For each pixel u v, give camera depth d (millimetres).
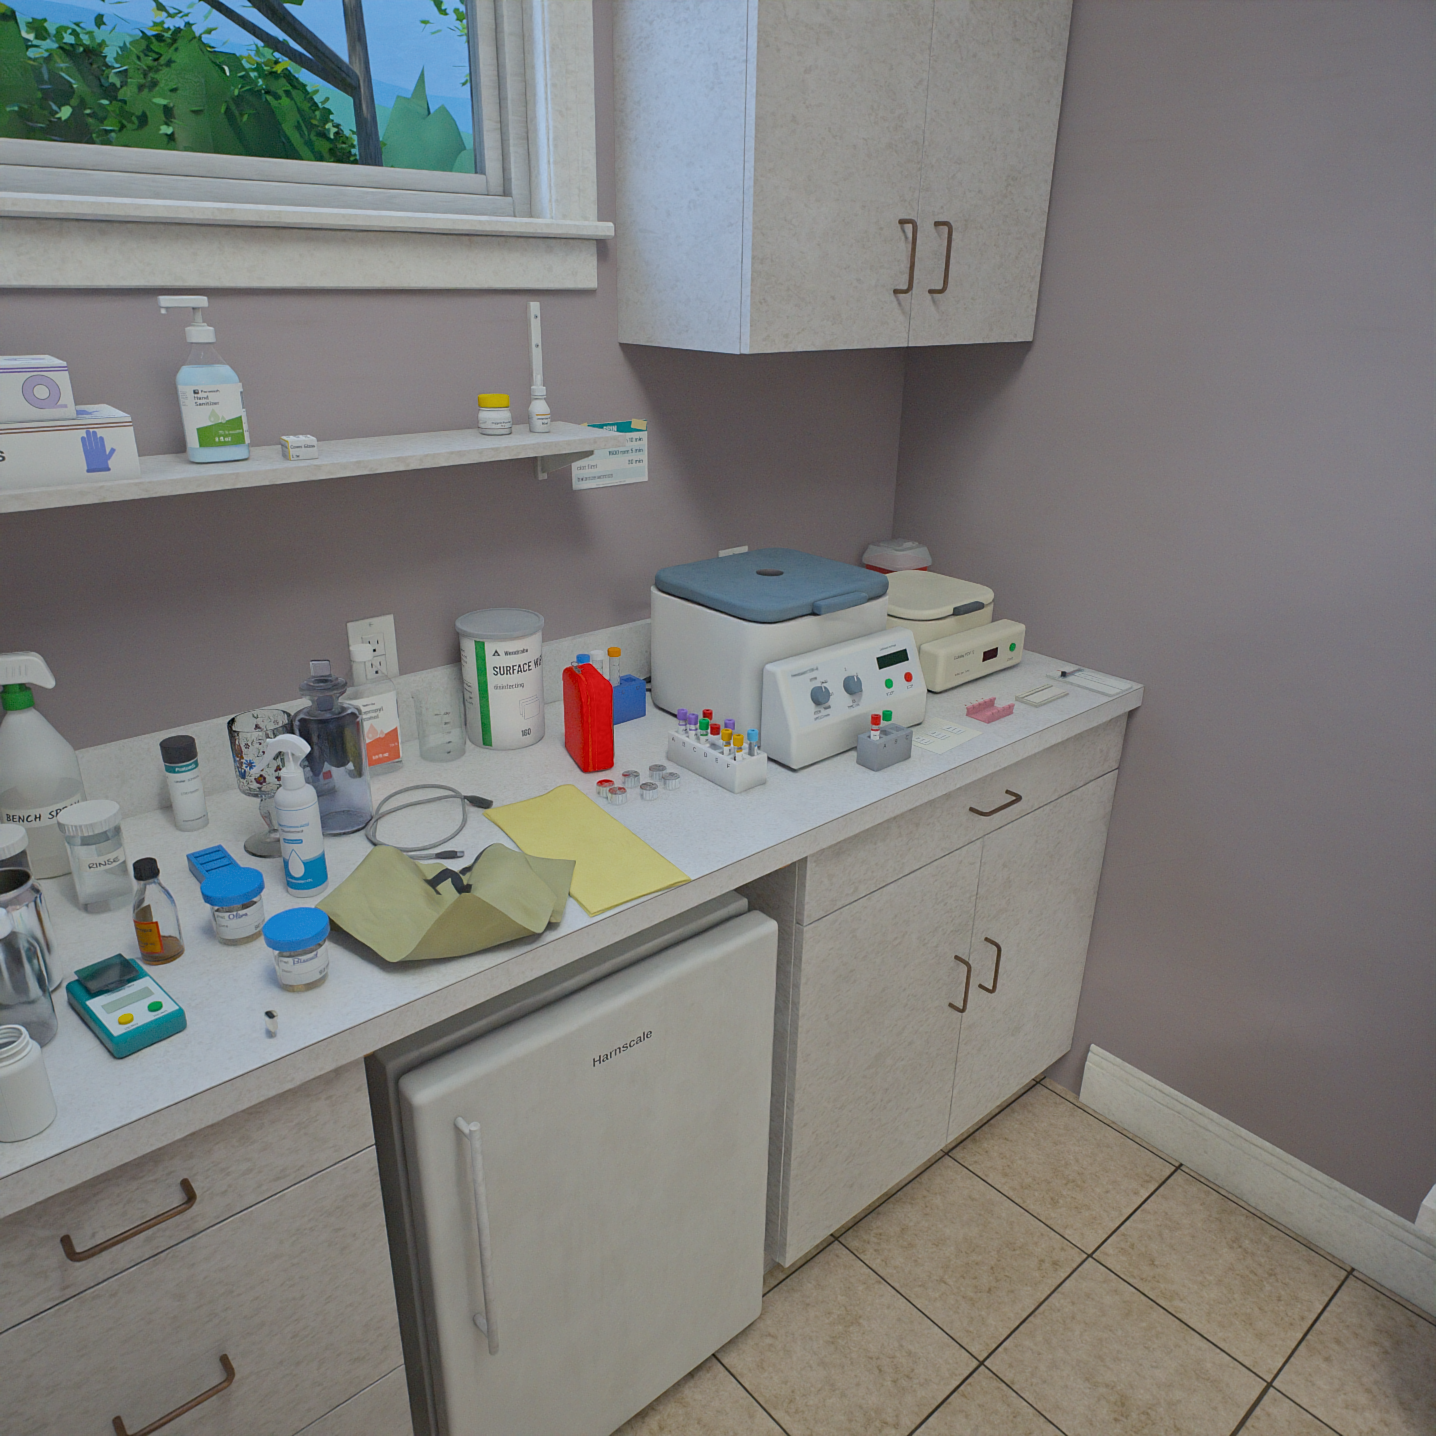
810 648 1608
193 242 1265
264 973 1102
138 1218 963
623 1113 1353
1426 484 1530
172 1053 989
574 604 1795
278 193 1360
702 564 1753
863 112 1501
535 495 1684
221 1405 1084
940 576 2067
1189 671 1860
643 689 1733
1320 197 1544
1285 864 1813
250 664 1469
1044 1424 1615
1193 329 1719
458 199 1512
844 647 1622
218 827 1385
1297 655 1718
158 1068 970
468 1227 1232
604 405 1719
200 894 1238
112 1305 972
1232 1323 1777
